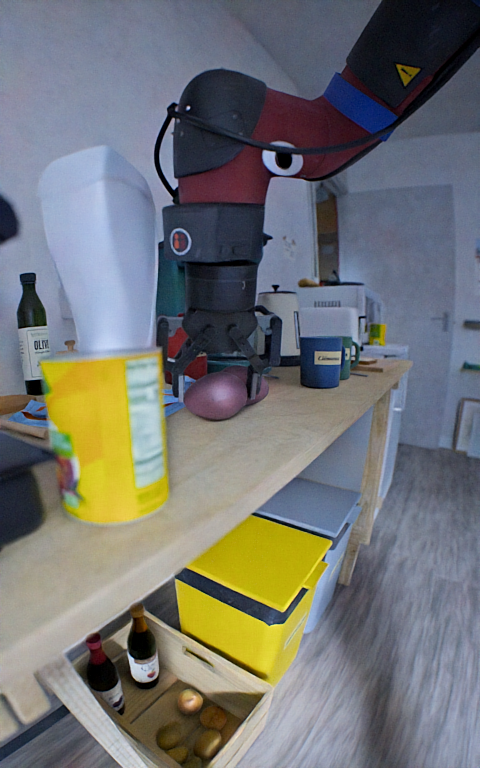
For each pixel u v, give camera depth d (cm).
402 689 72.1
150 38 74.4
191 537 19.8
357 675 79.9
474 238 180.2
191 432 38.7
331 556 86.1
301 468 31.7
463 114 135.1
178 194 30.6
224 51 98.8
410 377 234.4
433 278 201.6
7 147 59.0
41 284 73.9
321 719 69.7
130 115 78.4
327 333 117.1
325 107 23.9
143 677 81.1
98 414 18.7
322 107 23.8
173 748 63.5
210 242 26.8
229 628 72.7
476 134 149.0
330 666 84.6
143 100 79.9
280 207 148.0
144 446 20.3
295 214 161.1
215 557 76.8
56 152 67.3
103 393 18.4
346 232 235.4
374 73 18.2
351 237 230.9
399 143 188.7
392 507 163.9
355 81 20.3
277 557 74.6
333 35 101.0
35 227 69.3
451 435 232.9
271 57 123.7
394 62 16.4
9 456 16.5
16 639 12.5
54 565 17.3
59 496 25.1
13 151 60.3
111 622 109.6
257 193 26.3
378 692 73.2
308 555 74.0
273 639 65.7
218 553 78.1
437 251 193.2
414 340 224.7
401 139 185.8
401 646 85.6
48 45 55.8
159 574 18.2
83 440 19.3
